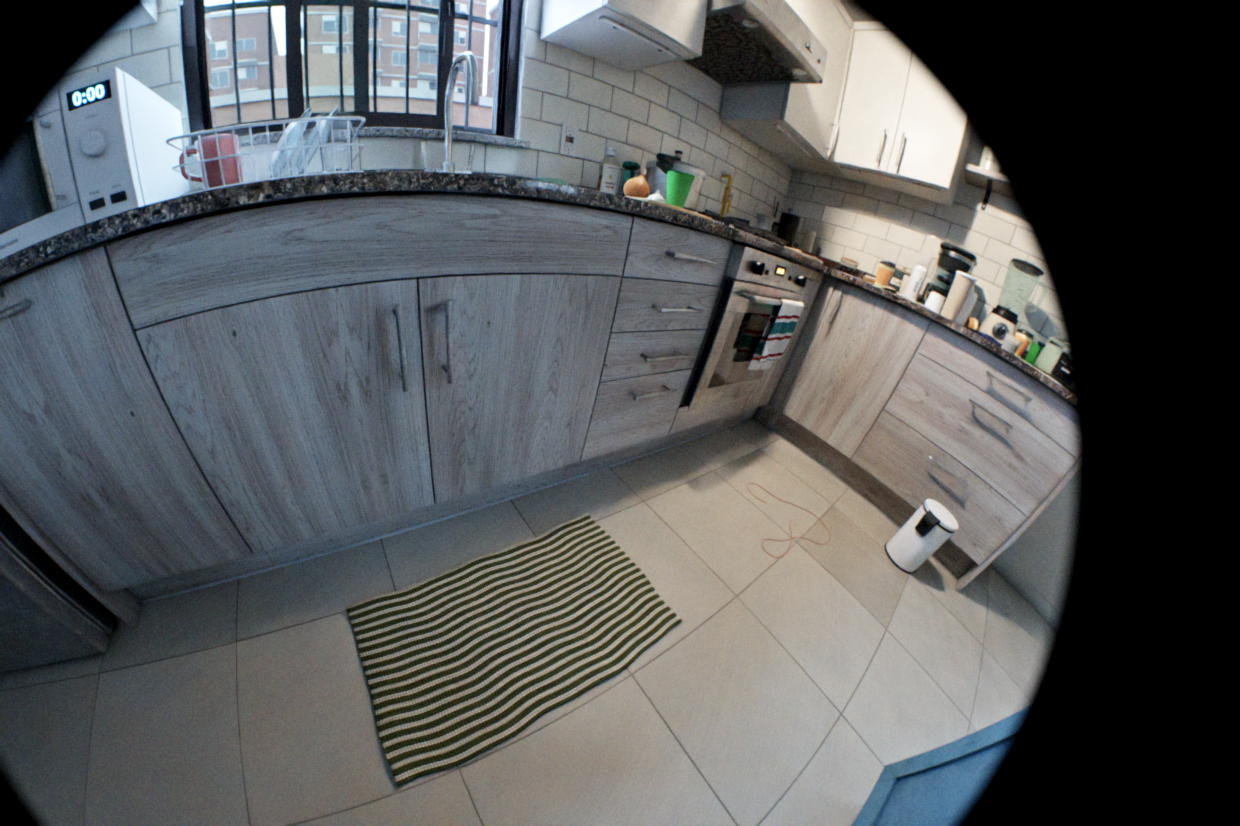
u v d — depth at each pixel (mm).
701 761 568
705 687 700
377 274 535
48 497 420
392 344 625
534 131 909
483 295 643
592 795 534
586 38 658
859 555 1002
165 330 418
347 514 824
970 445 750
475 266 600
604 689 710
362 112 723
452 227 537
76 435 409
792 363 1426
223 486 624
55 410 366
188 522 625
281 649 724
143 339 405
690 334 983
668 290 835
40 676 477
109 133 266
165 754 474
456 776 560
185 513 611
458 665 741
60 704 453
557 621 839
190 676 624
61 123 206
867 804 349
